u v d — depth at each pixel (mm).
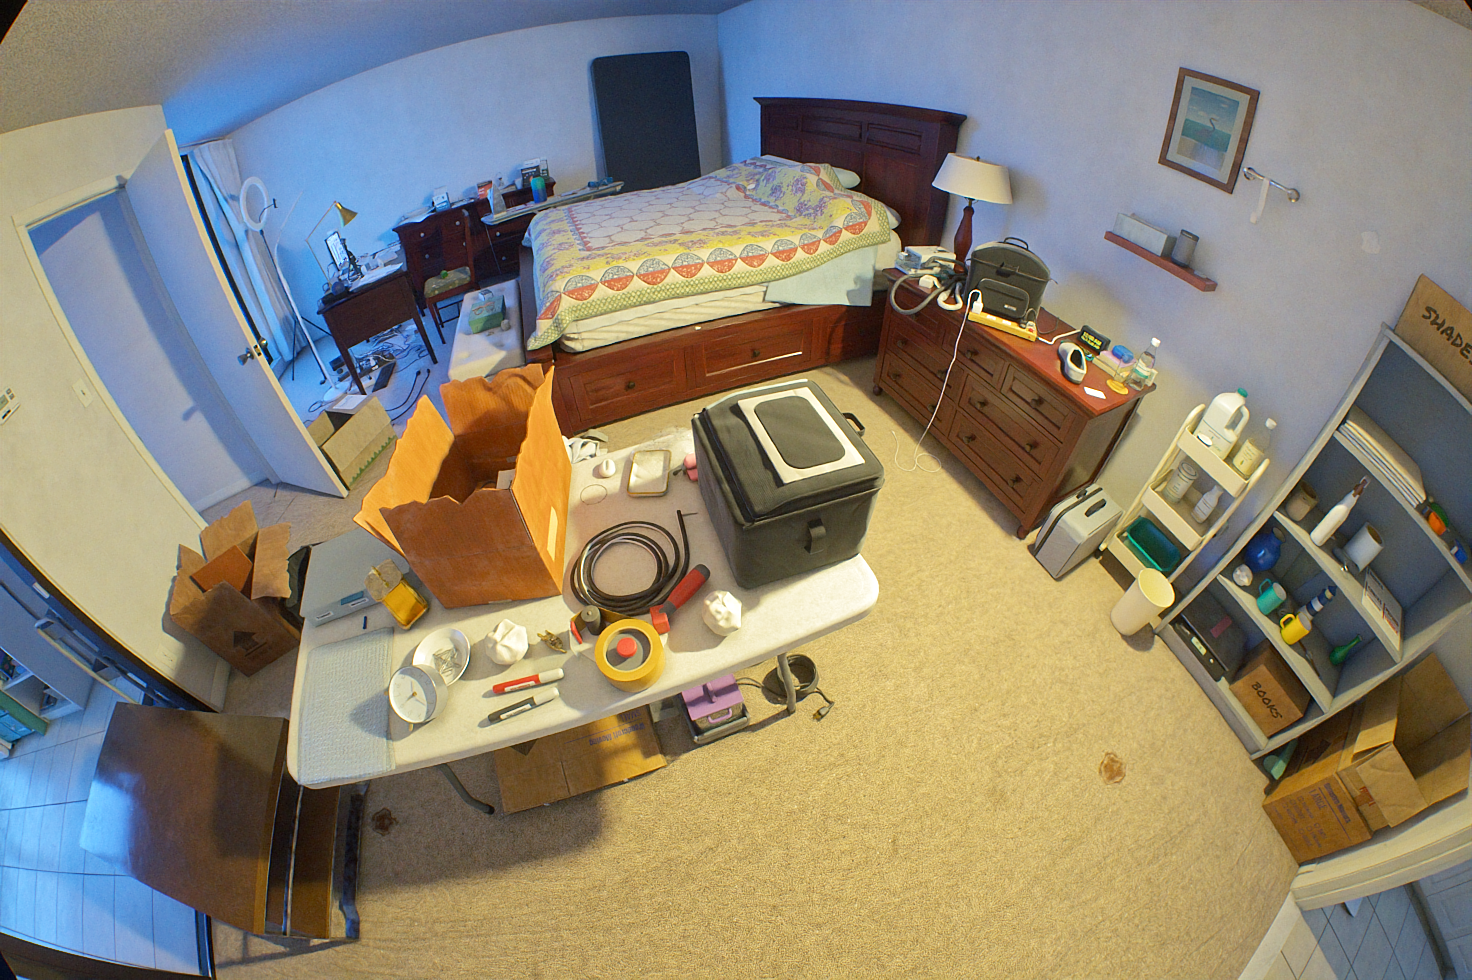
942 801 1172
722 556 905
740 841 1126
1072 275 1723
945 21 1605
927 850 1076
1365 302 607
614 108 3560
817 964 878
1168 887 833
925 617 1616
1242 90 678
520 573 769
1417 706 485
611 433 2360
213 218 2133
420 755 611
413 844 1026
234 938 598
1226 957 591
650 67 3436
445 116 3092
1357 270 598
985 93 1666
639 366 2192
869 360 2839
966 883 994
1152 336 1463
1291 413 983
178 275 1093
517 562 751
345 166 2893
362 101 2583
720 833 1142
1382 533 681
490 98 3176
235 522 1418
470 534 695
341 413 2245
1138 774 1119
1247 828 866
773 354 2486
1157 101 995
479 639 771
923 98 2010
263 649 1320
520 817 1139
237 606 1176
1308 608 941
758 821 1166
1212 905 736
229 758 734
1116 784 1114
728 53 3534
